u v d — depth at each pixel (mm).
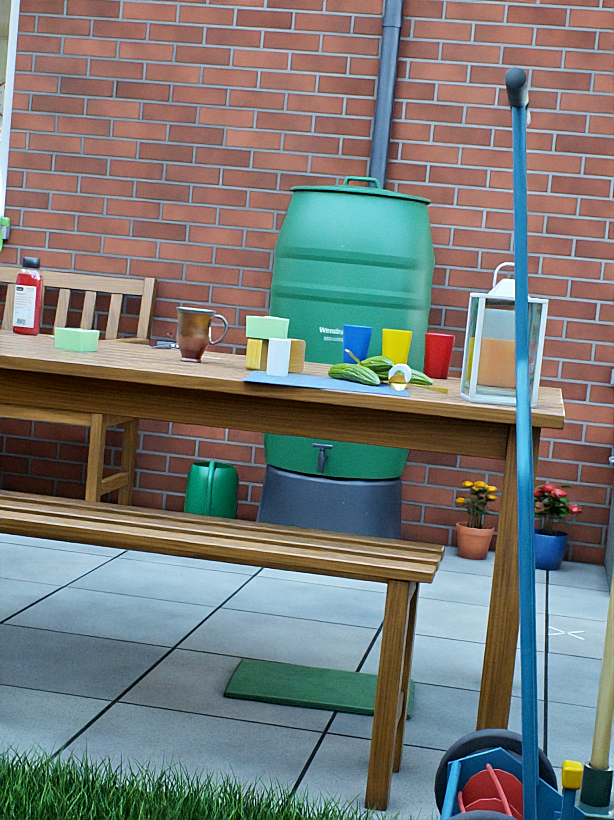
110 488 4991
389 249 4486
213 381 2633
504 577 2606
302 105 5172
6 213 5401
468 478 5168
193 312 2986
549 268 5061
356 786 2591
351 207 4486
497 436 2609
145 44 5258
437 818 2470
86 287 5285
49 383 2753
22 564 4198
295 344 3000
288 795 2407
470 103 5066
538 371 2615
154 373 2652
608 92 4980
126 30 5266
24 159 5373
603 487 5085
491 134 5061
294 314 4554
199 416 2705
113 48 5280
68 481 5438
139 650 3374
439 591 4386
